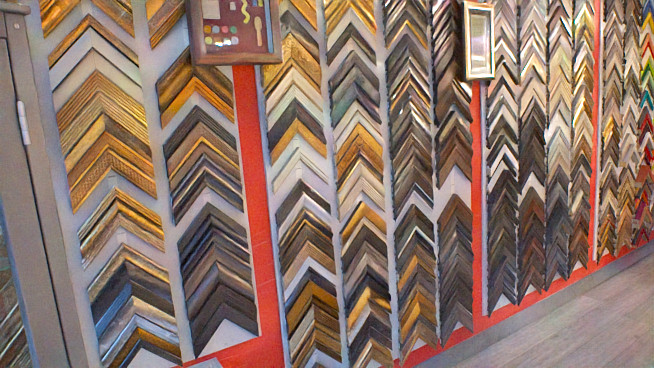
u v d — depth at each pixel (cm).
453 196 193.7
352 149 159.6
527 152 220.3
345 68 154.1
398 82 169.0
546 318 248.8
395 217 176.1
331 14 150.3
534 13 210.9
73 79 110.4
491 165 203.7
